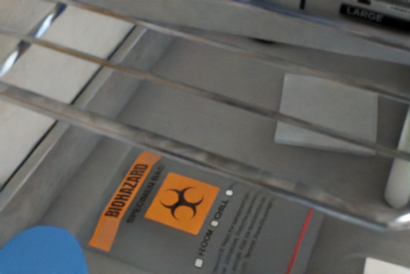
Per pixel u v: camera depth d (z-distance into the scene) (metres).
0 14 0.564
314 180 0.728
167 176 0.699
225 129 0.780
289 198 0.219
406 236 0.679
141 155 0.739
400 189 0.674
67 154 0.706
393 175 0.672
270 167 0.741
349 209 0.212
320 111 0.791
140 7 0.330
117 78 0.762
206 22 0.318
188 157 0.228
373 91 0.249
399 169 0.658
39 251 0.513
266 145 0.763
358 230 0.684
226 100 0.245
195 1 0.312
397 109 0.799
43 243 0.518
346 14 0.922
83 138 0.729
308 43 0.301
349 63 0.855
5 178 0.650
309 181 0.727
